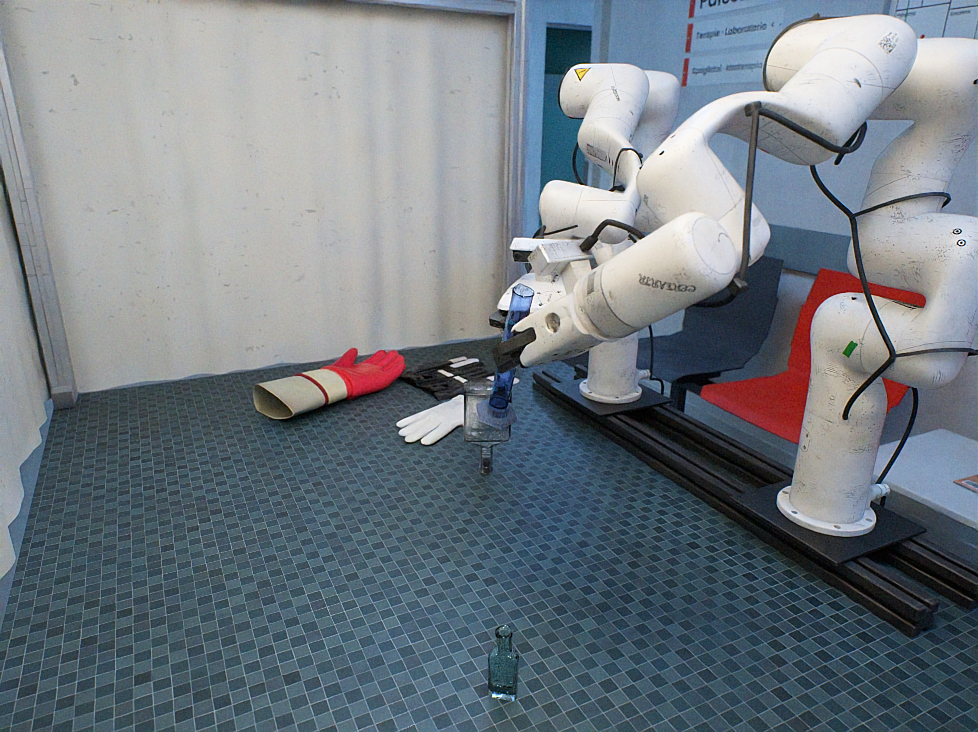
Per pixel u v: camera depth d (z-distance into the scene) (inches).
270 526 39.62
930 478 67.88
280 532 39.06
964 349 30.72
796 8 94.90
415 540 38.46
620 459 48.11
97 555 36.88
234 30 55.88
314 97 60.02
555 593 34.29
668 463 45.36
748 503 39.22
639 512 41.56
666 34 117.53
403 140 64.89
